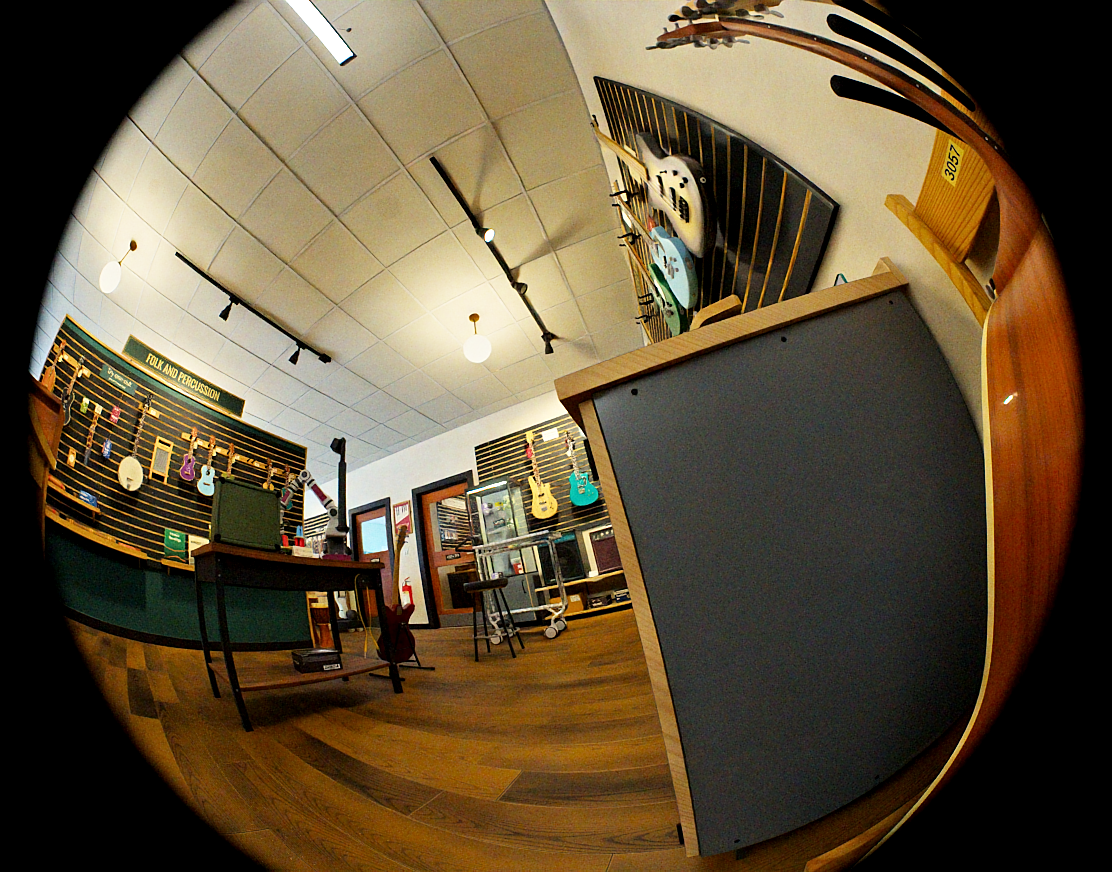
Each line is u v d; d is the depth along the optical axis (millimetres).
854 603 211
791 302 336
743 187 609
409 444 4994
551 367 4036
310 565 1133
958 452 191
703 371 359
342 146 1208
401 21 592
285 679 747
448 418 4563
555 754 612
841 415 282
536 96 1291
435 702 1107
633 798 353
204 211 967
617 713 816
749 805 142
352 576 1346
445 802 371
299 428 3738
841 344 304
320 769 377
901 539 207
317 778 326
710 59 363
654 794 349
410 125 1268
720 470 316
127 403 969
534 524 3957
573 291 2962
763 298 798
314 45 478
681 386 362
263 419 3286
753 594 261
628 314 3420
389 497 4855
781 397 316
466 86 1134
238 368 2397
